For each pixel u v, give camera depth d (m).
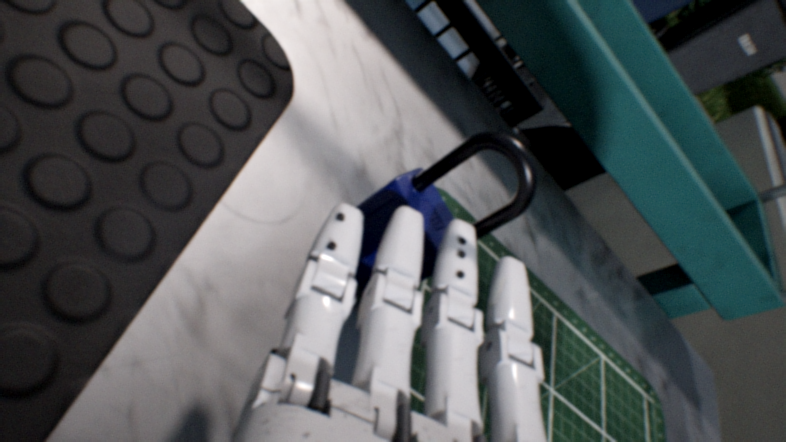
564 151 1.417
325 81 0.285
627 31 0.465
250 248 0.218
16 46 0.180
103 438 0.162
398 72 0.333
